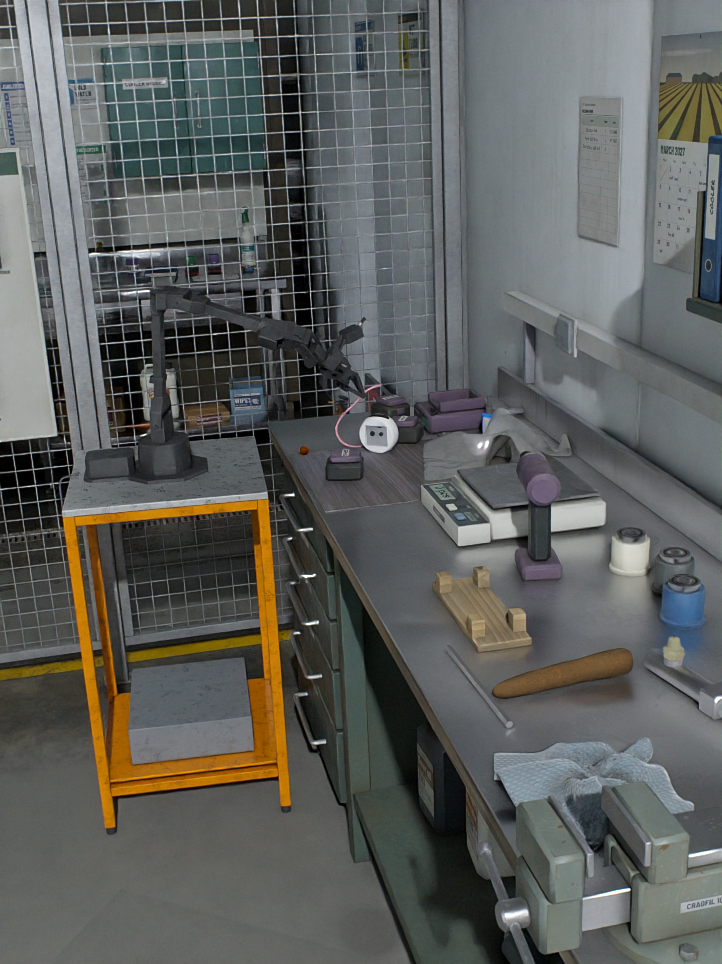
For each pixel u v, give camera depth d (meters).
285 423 3.137
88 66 5.482
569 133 2.677
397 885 2.418
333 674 2.714
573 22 2.586
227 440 3.126
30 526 5.055
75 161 3.195
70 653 3.909
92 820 3.017
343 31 4.738
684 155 2.170
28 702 3.610
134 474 2.860
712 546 2.176
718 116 2.039
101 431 3.446
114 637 3.646
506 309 3.093
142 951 2.555
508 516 2.270
